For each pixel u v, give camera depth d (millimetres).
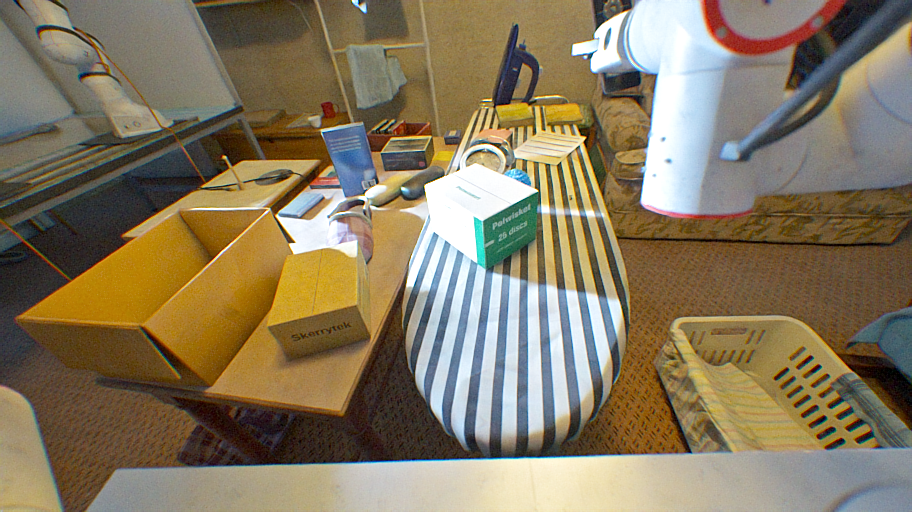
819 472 300
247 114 2489
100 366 470
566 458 327
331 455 1082
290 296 520
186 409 632
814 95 135
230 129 2384
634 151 1562
